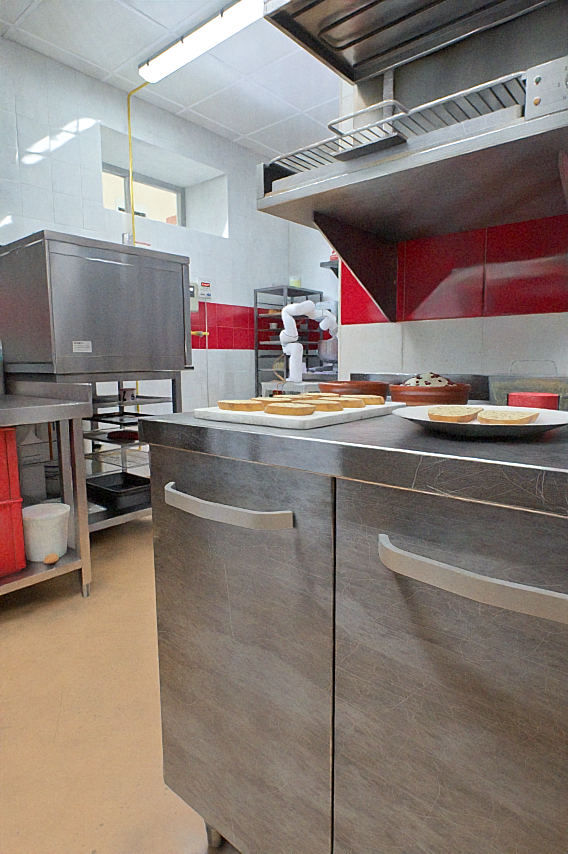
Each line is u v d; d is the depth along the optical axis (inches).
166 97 140.95
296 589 26.59
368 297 51.90
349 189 33.41
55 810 41.90
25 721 52.42
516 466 17.90
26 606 77.27
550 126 24.73
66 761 47.12
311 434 25.15
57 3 102.21
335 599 24.96
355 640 24.37
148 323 99.62
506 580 19.30
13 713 53.62
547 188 33.36
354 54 42.55
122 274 94.35
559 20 35.38
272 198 36.80
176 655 34.67
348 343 54.07
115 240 138.26
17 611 75.72
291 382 150.92
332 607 25.16
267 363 190.85
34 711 53.93
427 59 41.80
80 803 42.57
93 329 90.70
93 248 89.50
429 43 40.71
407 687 22.70
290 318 148.02
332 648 25.45
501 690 19.85
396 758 23.48
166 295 102.43
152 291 99.76
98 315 91.24
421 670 22.14
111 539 106.26
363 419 31.22
